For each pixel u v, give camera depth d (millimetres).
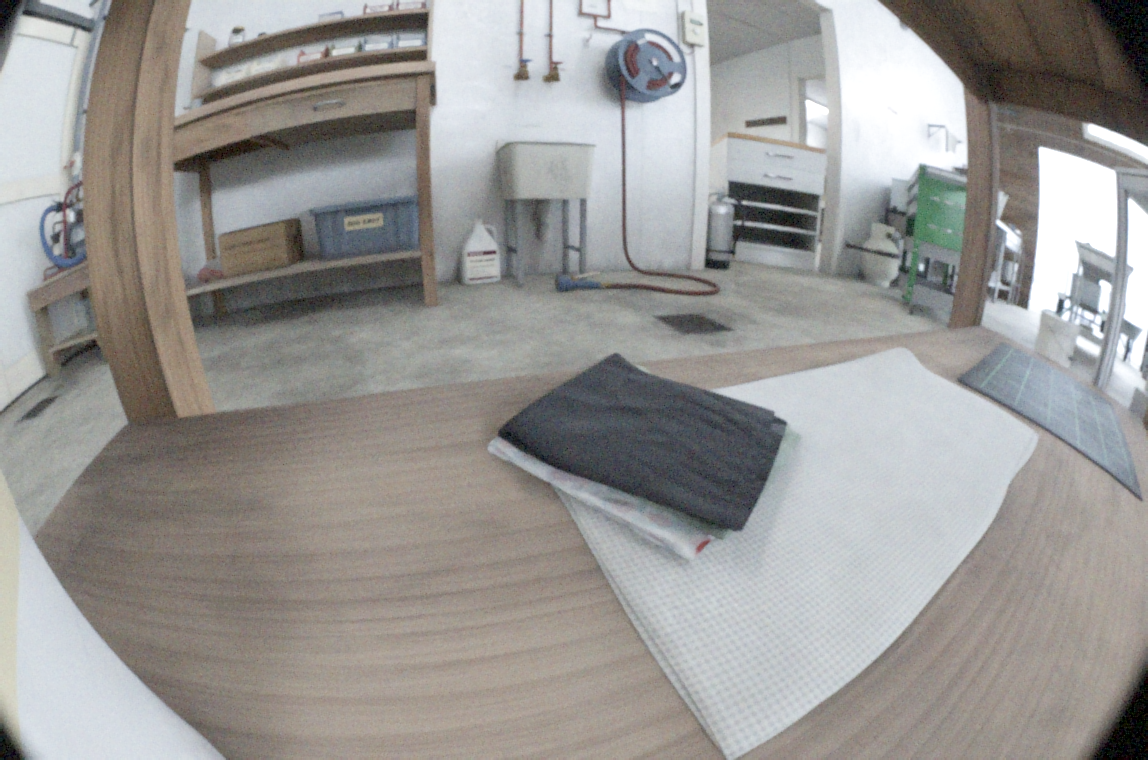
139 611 89
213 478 180
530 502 184
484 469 207
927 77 2099
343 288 1745
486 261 1743
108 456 176
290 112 988
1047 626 58
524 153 1456
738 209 3086
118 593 90
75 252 862
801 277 2278
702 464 183
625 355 970
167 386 232
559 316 1276
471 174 1715
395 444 225
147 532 129
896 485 172
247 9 984
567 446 196
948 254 1323
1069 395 250
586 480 185
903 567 121
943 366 343
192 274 1446
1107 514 79
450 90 1521
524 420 201
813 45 2843
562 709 95
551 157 1491
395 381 834
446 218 1765
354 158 1526
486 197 1778
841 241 2464
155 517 141
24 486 299
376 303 1500
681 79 1558
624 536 159
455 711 92
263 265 1255
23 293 656
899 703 72
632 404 239
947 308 1399
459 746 82
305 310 1465
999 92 328
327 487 186
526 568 148
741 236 3173
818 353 367
